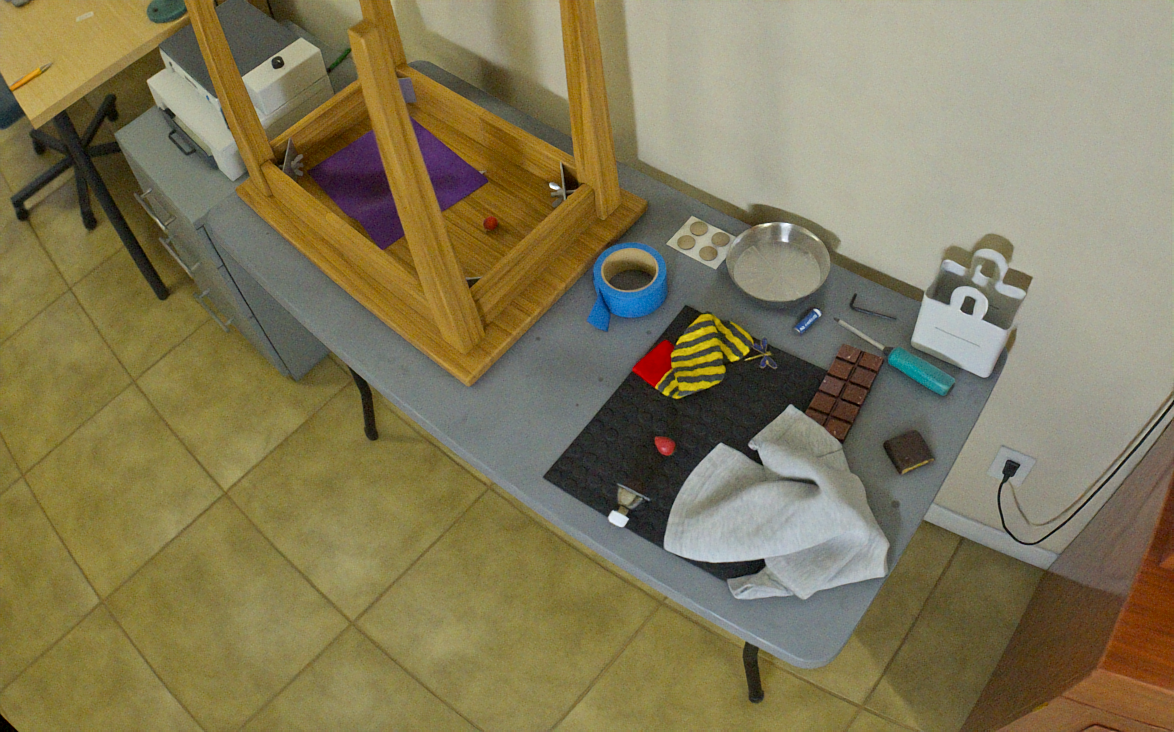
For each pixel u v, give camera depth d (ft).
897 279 4.254
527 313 3.942
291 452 5.515
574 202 4.236
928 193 3.858
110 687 3.530
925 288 4.174
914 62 3.555
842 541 3.017
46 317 6.113
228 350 6.201
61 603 3.949
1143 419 3.775
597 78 4.001
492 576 4.902
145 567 4.432
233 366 6.079
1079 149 3.294
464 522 5.230
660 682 4.334
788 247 4.340
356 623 4.460
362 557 4.892
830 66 3.819
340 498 5.259
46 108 5.010
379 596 4.666
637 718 4.110
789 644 2.696
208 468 5.261
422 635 4.464
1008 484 4.636
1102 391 3.841
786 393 3.669
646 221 4.528
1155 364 3.571
